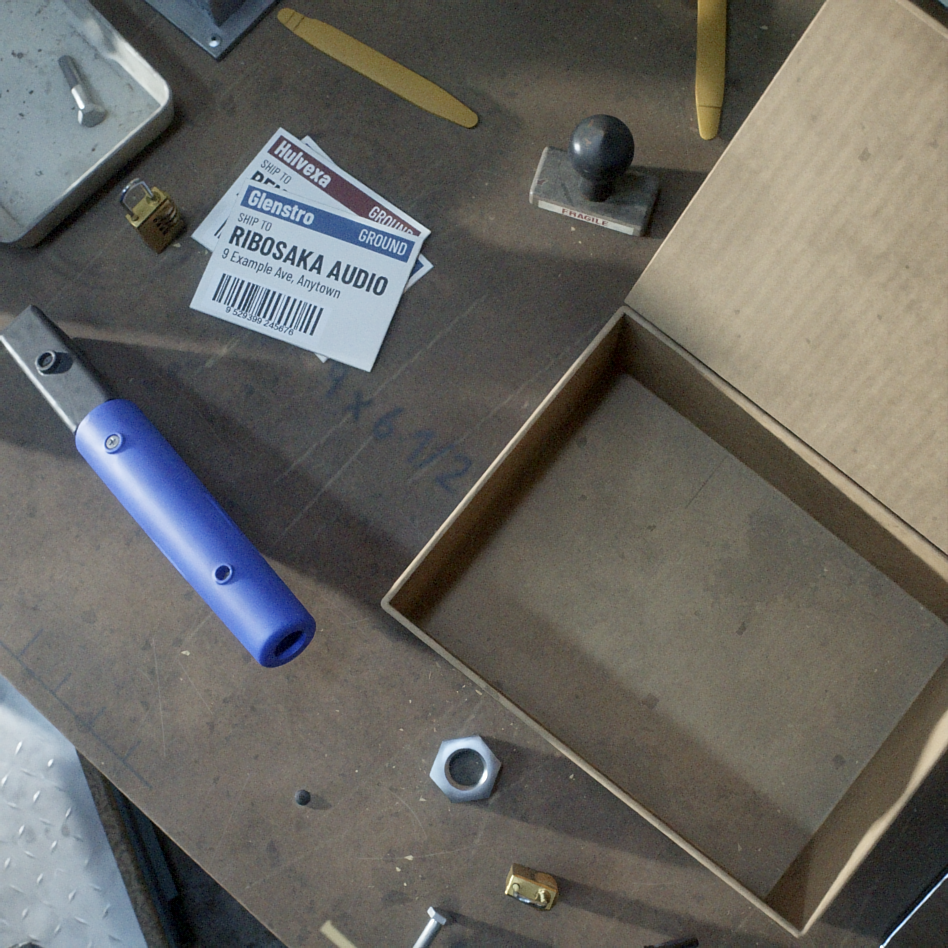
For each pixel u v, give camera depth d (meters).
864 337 0.496
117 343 0.625
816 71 0.456
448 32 0.644
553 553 0.608
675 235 0.511
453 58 0.642
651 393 0.616
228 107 0.639
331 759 0.601
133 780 0.600
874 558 0.594
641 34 0.643
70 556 0.613
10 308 0.628
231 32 0.638
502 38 0.643
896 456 0.513
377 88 0.640
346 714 0.604
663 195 0.633
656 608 0.605
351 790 0.599
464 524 0.567
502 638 0.603
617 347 0.592
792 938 0.590
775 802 0.594
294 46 0.643
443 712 0.603
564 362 0.623
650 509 0.610
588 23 0.644
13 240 0.604
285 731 0.603
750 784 0.595
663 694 0.600
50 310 0.627
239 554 0.521
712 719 0.598
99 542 0.614
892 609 0.604
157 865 1.346
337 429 0.619
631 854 0.595
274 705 0.604
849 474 0.526
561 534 0.609
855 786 0.587
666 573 0.607
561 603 0.605
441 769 0.584
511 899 0.593
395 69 0.637
